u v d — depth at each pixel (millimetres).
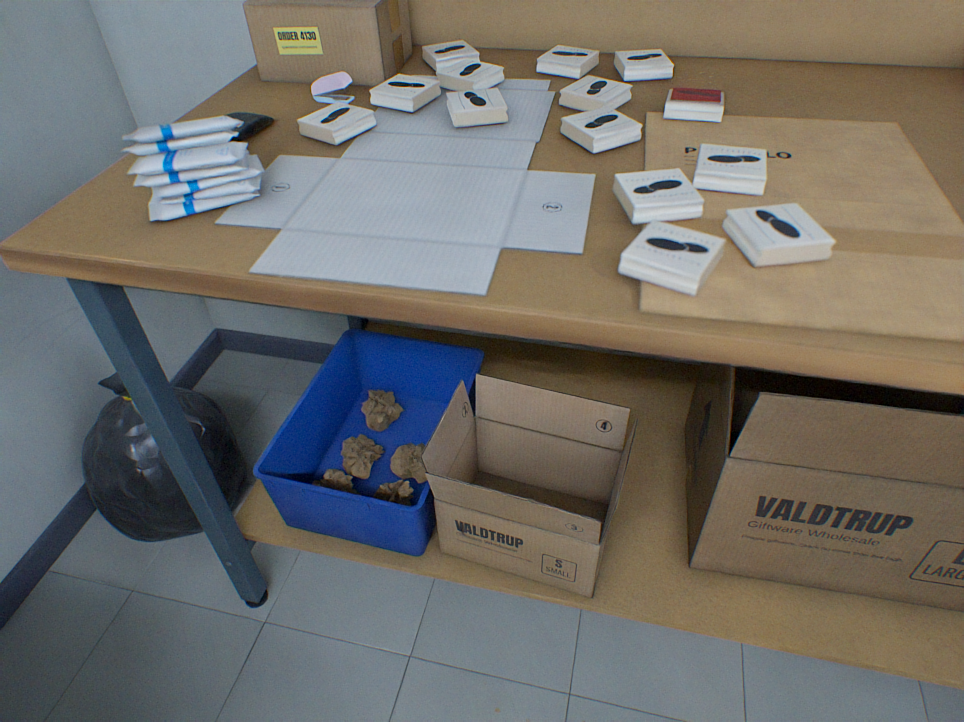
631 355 1618
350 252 696
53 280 1355
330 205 773
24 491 1356
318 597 1358
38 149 1280
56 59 1291
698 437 1200
